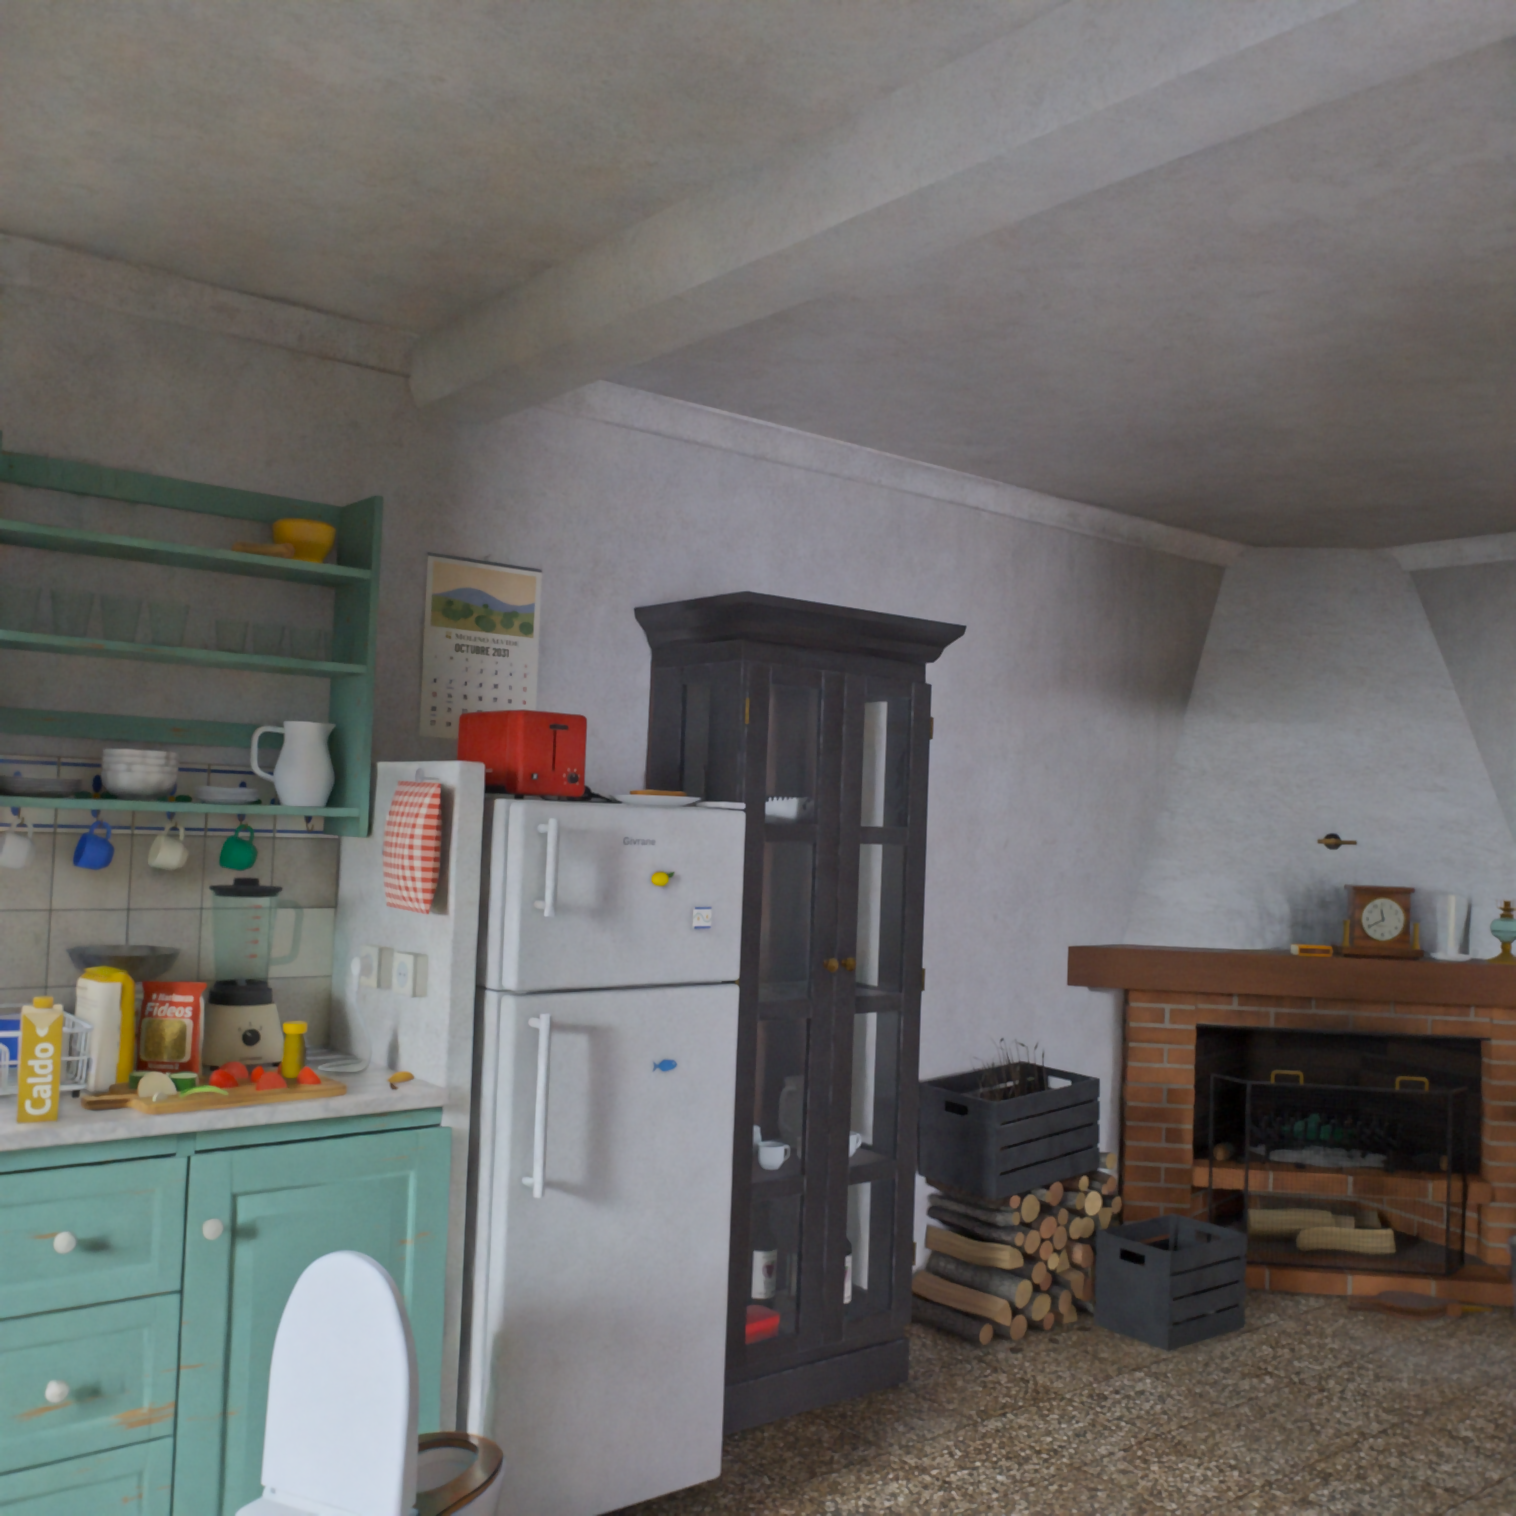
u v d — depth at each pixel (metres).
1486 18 1.641
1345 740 5.273
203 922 3.134
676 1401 3.108
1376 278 2.852
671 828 3.111
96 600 3.012
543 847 2.916
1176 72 1.819
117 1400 2.475
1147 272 2.859
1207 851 5.189
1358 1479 3.381
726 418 3.984
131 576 3.056
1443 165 2.358
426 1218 2.828
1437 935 5.030
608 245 2.781
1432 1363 4.150
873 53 2.076
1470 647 5.264
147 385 3.079
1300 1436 3.613
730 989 3.207
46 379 2.956
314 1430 2.392
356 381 3.371
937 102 2.111
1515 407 3.645
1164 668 5.279
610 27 2.032
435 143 2.408
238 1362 2.604
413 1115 2.835
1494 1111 4.898
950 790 4.586
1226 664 5.401
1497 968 4.790
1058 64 1.941
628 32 2.044
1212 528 5.253
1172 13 1.800
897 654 3.846
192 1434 2.548
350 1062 3.073
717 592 4.020
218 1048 2.940
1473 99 2.142
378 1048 3.111
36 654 2.941
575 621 3.734
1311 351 3.296
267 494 3.207
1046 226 2.655
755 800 3.553
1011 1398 3.789
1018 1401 3.771
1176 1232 4.586
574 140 2.380
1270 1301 4.652
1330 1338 4.328
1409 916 4.888
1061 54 1.937
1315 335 3.189
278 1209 2.650
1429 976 4.811
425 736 3.466
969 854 4.638
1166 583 5.292
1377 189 2.456
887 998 3.826
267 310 3.208
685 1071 3.129
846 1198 3.729
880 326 3.225
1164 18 1.809
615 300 2.783
